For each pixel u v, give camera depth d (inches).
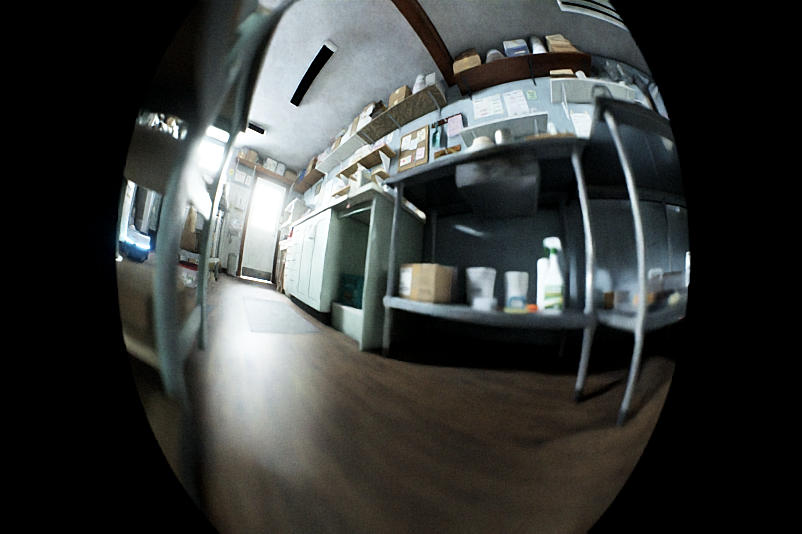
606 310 17.95
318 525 4.26
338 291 61.78
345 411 18.49
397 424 17.86
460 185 33.29
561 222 36.58
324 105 88.90
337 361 32.70
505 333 43.31
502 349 42.53
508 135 30.29
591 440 6.23
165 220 3.87
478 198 36.87
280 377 20.47
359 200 52.70
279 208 152.16
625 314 9.50
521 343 39.83
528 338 38.82
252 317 39.51
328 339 44.39
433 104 68.28
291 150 127.55
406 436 15.89
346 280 60.48
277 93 72.51
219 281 66.81
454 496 8.08
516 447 11.84
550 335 34.85
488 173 29.70
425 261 63.90
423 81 65.69
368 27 48.28
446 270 39.68
